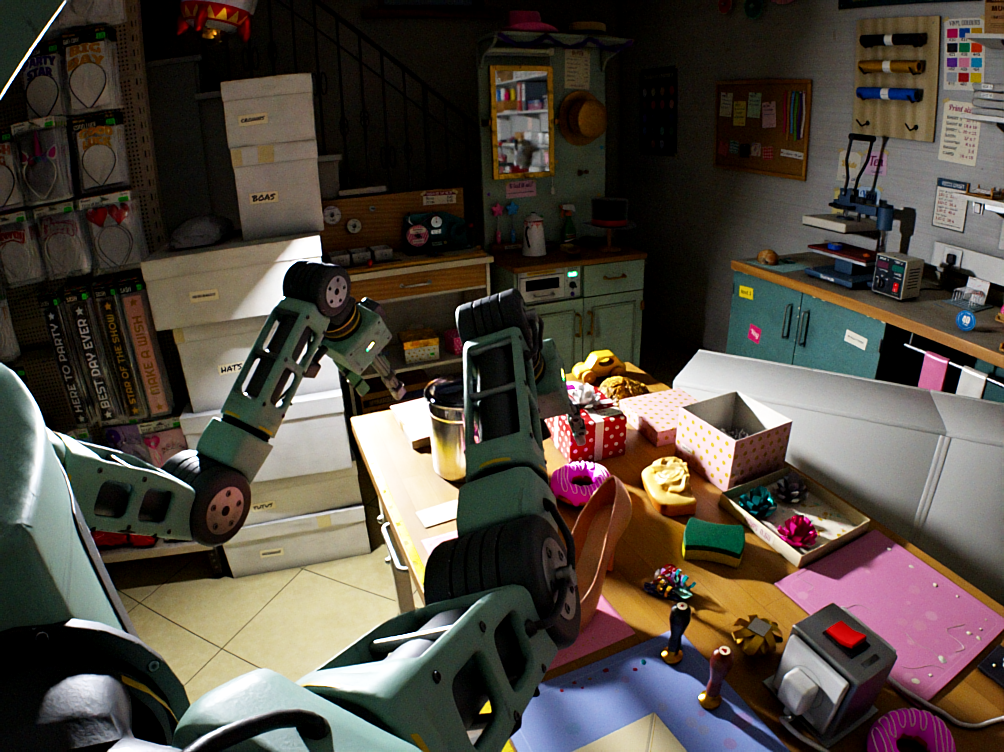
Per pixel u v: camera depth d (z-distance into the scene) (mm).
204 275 1622
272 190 1692
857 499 1472
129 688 171
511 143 2808
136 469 529
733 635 637
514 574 370
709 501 938
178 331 1683
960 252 2022
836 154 2545
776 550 810
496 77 2657
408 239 2776
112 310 1717
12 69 161
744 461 944
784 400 1511
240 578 2040
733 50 2980
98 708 136
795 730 519
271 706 178
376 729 184
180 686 192
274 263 1676
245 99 1565
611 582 781
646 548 842
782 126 2804
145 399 1901
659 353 3953
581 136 2956
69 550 181
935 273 2174
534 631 333
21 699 124
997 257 1884
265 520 2006
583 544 760
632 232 4331
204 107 2350
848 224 2265
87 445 532
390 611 1906
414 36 3413
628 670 636
